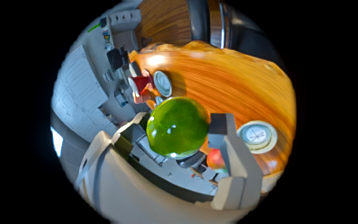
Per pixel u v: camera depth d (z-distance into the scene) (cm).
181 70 16.5
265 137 6.7
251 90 7.2
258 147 8.3
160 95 34.8
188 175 200.0
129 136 6.5
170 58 16.1
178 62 15.4
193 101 5.1
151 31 77.6
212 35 39.6
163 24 56.9
